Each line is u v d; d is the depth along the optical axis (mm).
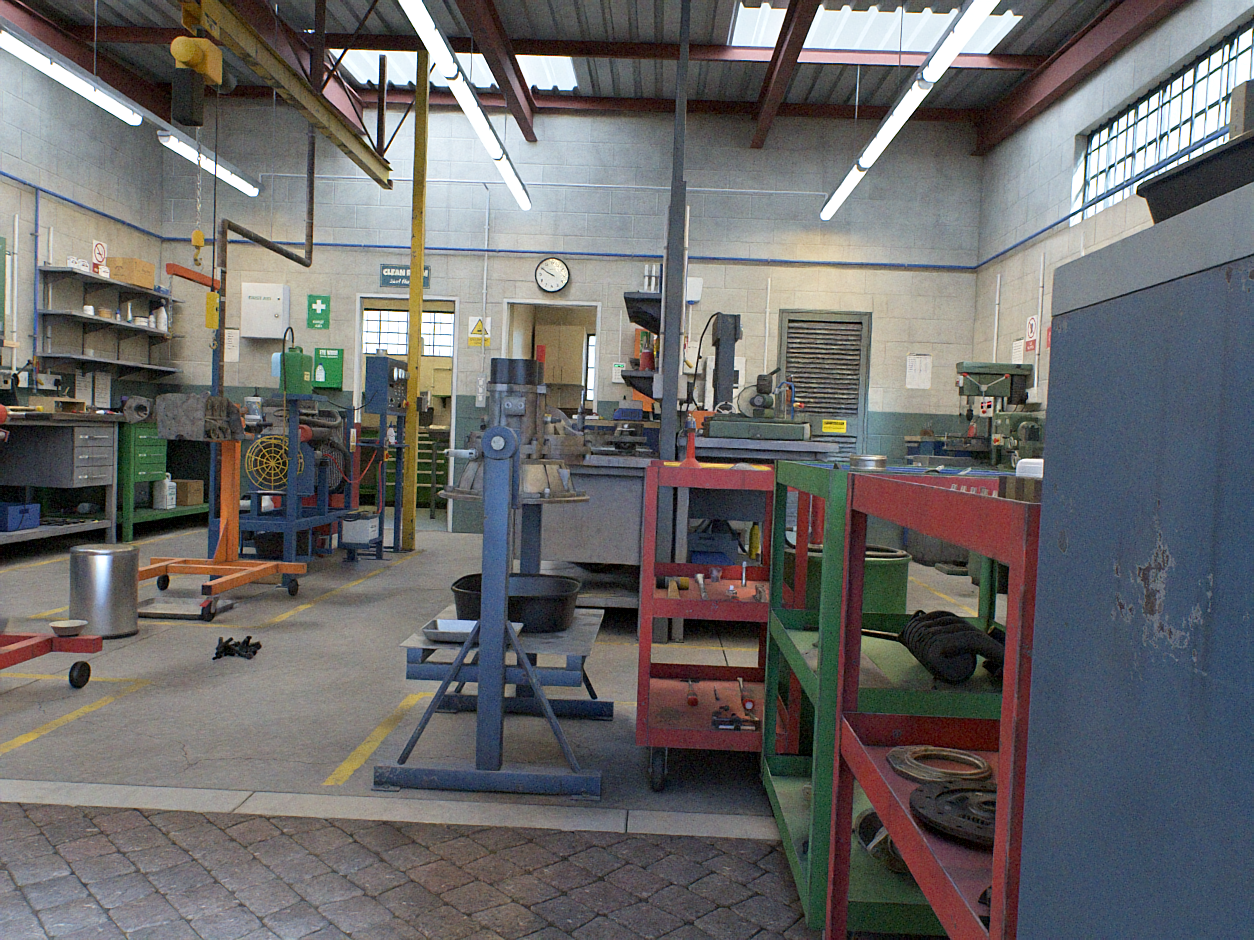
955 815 1082
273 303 8445
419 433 11107
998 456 6594
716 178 8465
